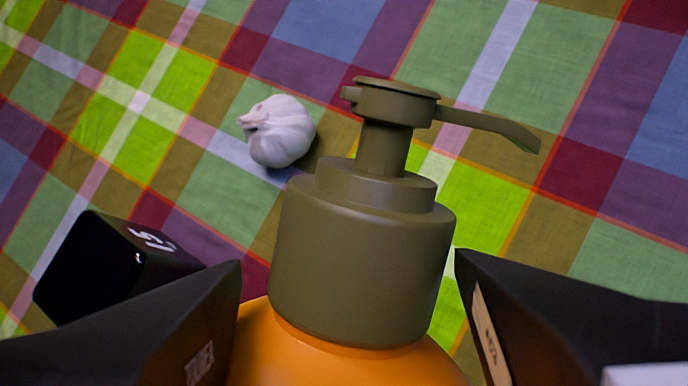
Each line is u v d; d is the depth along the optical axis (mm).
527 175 299
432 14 356
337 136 357
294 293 99
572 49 311
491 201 303
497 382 82
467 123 108
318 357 98
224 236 369
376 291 95
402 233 93
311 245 96
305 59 387
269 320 108
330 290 95
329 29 387
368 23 375
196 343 76
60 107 484
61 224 437
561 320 63
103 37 489
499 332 81
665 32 293
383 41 365
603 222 277
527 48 322
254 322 109
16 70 530
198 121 411
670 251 261
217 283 90
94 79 476
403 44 358
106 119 454
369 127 104
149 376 57
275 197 362
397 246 93
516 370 74
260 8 421
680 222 263
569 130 297
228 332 96
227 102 405
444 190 316
